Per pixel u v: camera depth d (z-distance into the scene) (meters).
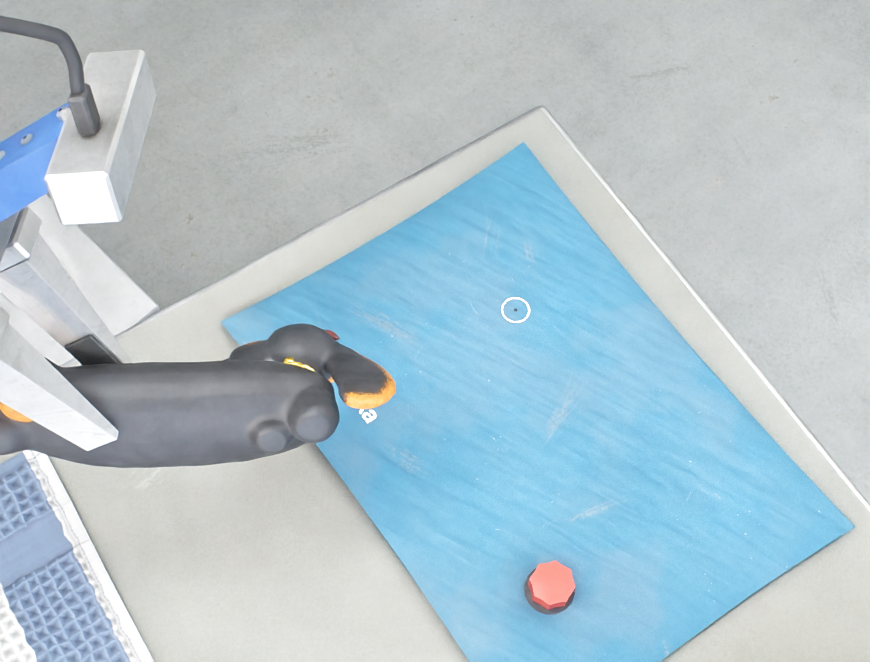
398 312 0.932
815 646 0.855
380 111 1.844
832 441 1.662
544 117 1.015
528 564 0.860
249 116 1.835
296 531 0.877
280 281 0.952
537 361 0.919
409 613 0.857
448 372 0.914
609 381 0.915
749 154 1.832
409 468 0.885
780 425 0.917
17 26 0.498
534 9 1.923
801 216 1.794
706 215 1.791
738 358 0.937
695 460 0.893
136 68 0.572
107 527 0.875
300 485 0.890
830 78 1.888
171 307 0.943
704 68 1.889
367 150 1.818
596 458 0.891
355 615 0.855
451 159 0.997
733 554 0.868
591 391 0.911
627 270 0.963
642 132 1.842
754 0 1.941
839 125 1.856
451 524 0.870
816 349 1.714
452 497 0.878
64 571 0.859
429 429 0.897
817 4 1.941
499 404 0.905
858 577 0.875
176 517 0.879
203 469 0.893
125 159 0.544
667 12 1.927
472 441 0.894
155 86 1.851
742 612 0.863
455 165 0.995
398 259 0.950
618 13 1.924
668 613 0.851
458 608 0.849
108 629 0.845
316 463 0.897
